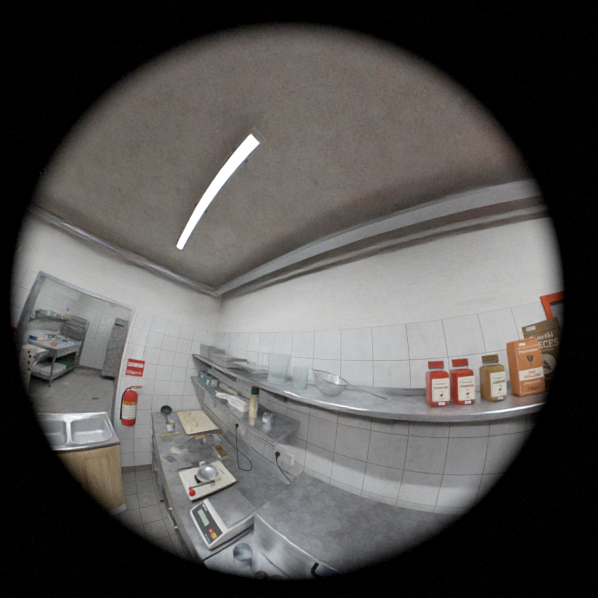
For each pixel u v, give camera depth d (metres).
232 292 2.098
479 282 0.421
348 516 0.251
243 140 0.425
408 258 0.727
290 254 1.057
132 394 0.941
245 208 0.841
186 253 1.325
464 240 0.504
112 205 0.641
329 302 1.009
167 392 1.337
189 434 0.979
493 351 0.310
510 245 0.302
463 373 0.298
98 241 0.814
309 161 0.544
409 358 0.577
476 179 0.325
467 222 0.495
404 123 0.286
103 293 0.961
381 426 0.529
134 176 0.506
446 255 0.570
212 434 1.027
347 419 0.649
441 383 0.338
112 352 2.580
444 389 0.324
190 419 1.258
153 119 0.275
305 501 0.352
